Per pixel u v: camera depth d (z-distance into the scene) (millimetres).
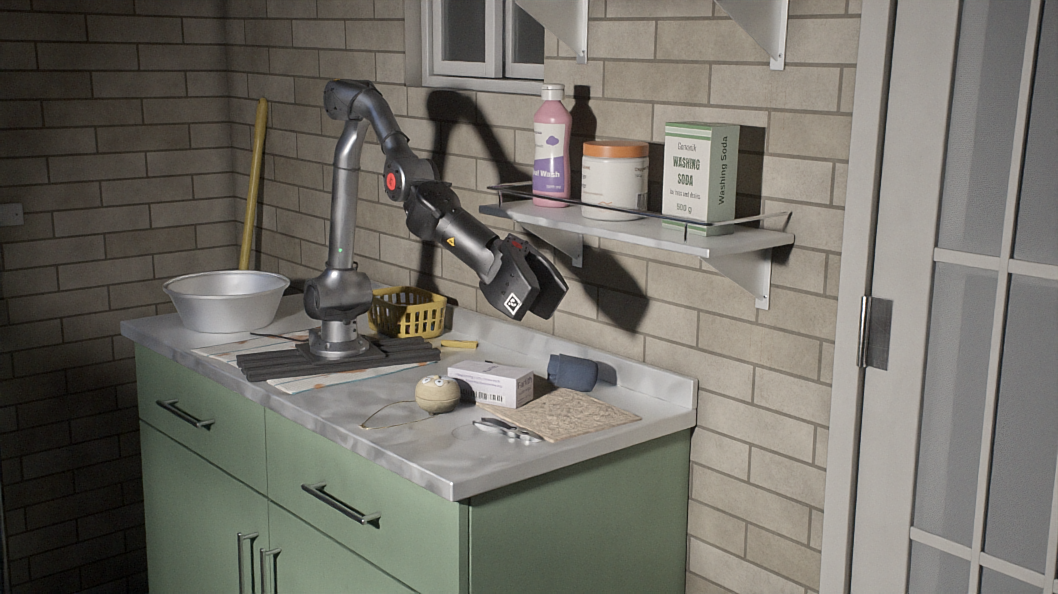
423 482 1604
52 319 2789
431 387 1805
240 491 2115
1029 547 1498
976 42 1459
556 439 1710
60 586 2921
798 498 1742
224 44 2950
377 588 1783
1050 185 1414
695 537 1917
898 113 1539
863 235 1590
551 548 1719
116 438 2945
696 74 1780
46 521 2868
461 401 1892
